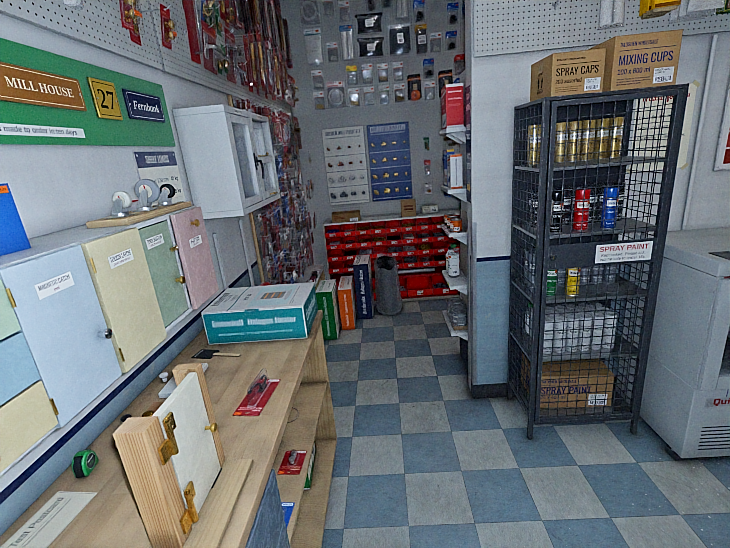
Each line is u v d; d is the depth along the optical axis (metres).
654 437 2.144
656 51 1.617
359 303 3.938
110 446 1.120
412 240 4.148
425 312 4.012
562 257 1.864
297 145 4.162
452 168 2.313
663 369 2.037
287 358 1.520
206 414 0.929
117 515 0.892
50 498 0.957
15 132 0.966
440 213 4.165
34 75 1.021
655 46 1.611
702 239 1.969
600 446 2.116
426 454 2.170
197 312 1.830
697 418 1.880
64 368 0.792
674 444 1.997
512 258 2.264
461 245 2.770
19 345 0.701
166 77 1.712
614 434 2.190
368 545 1.700
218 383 1.391
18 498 0.918
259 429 1.134
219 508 0.872
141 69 1.532
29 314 0.724
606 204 1.874
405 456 2.170
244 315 1.647
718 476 1.875
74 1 1.072
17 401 0.689
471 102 2.048
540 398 2.230
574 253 1.856
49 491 0.978
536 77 1.807
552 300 1.976
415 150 4.146
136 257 1.035
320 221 4.409
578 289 1.998
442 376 2.883
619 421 2.284
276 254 3.136
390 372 2.996
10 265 0.708
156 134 1.580
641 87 1.660
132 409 1.285
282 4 3.763
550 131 1.694
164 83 1.692
